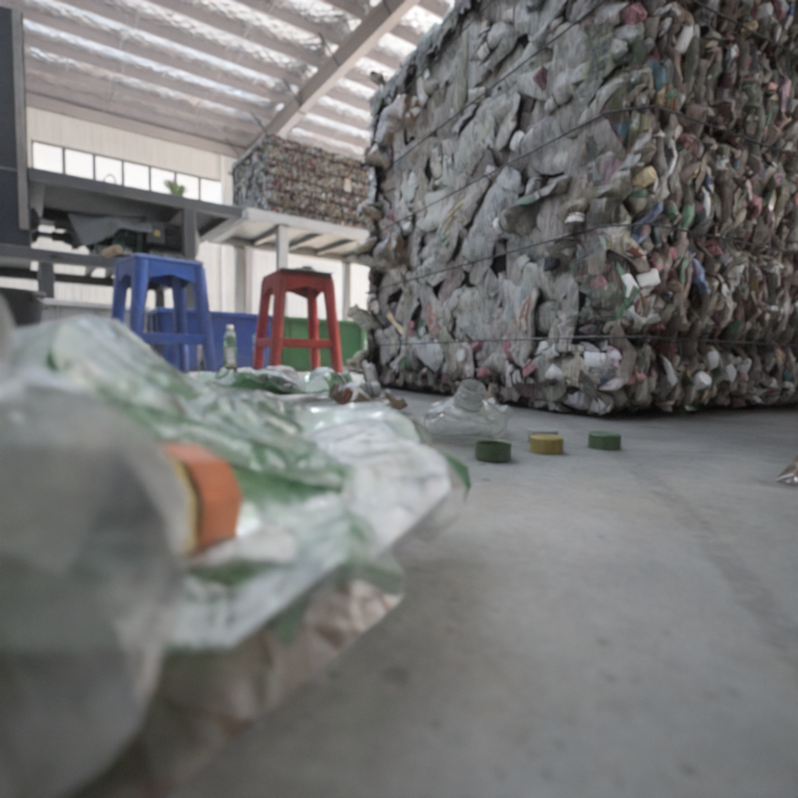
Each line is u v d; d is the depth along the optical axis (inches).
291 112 652.98
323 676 5.43
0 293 66.83
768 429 27.69
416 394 49.73
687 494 13.40
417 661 5.74
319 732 4.62
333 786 4.04
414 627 6.46
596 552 9.15
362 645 6.03
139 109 686.19
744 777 4.21
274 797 3.93
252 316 109.03
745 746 4.55
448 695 5.16
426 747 4.47
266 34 540.95
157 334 74.13
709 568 8.54
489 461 17.04
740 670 5.69
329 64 569.51
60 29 515.84
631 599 7.35
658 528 10.57
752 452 20.16
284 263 200.88
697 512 11.78
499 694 5.20
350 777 4.13
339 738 4.55
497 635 6.31
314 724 4.72
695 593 7.59
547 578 8.01
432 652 5.92
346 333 123.84
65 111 648.53
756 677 5.57
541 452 18.84
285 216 199.65
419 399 43.55
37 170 151.51
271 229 222.99
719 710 5.02
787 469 16.08
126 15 507.40
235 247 240.72
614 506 12.13
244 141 770.79
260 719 4.77
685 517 11.37
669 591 7.64
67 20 517.57
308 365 119.38
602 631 6.46
